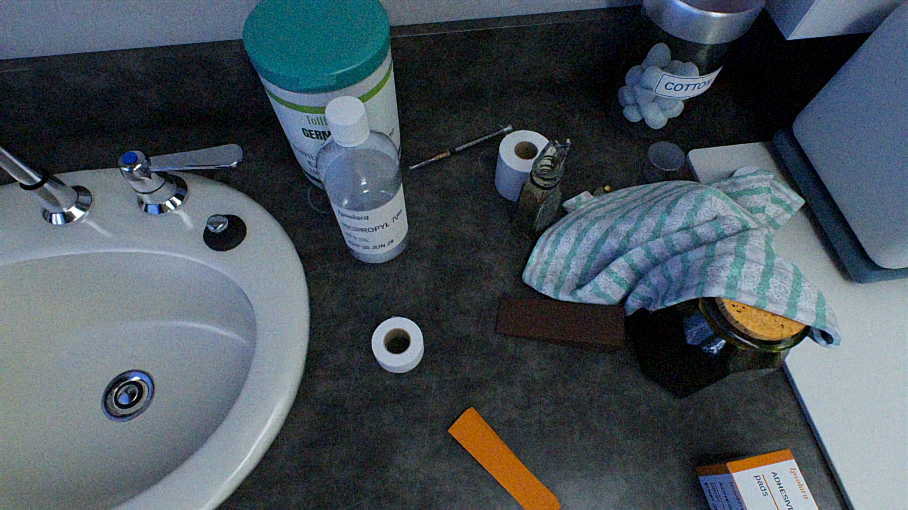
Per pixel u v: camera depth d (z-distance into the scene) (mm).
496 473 413
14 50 499
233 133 591
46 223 507
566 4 546
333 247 519
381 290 497
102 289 559
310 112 430
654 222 450
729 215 413
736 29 450
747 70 654
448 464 421
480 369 460
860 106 456
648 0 475
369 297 493
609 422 439
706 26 445
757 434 436
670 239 429
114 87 533
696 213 430
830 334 345
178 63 518
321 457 422
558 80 621
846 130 473
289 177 561
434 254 517
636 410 445
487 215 541
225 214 510
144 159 469
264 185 556
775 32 603
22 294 533
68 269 517
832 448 424
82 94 535
